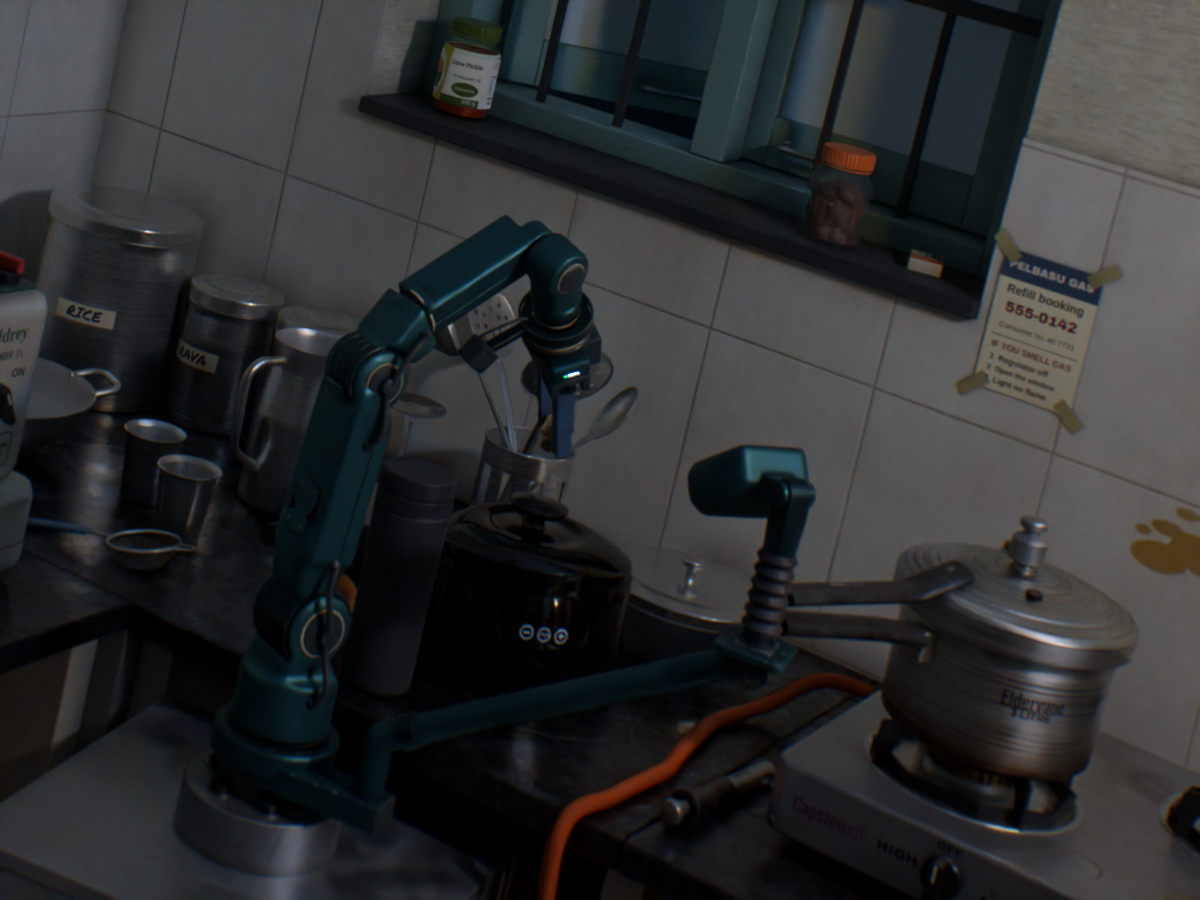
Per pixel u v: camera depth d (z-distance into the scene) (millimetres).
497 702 2228
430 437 3118
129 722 2520
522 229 2340
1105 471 2697
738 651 2139
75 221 3101
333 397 2284
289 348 2887
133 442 2838
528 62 3275
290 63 3208
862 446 2832
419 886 2329
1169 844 2364
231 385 3122
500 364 2991
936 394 2787
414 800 2491
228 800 2305
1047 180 2717
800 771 2334
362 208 3159
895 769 2363
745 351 2900
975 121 2963
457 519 2595
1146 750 2686
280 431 2890
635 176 3017
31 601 2534
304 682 2299
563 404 2421
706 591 2775
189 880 2250
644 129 3165
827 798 2320
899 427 2810
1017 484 2745
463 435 3094
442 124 3081
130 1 3335
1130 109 2679
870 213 2955
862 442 2832
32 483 2845
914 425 2801
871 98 3028
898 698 2359
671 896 2286
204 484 2746
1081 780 2459
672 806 2345
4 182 3226
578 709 2206
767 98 3082
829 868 2353
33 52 3204
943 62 2927
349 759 2686
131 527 2780
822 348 2853
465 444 3093
